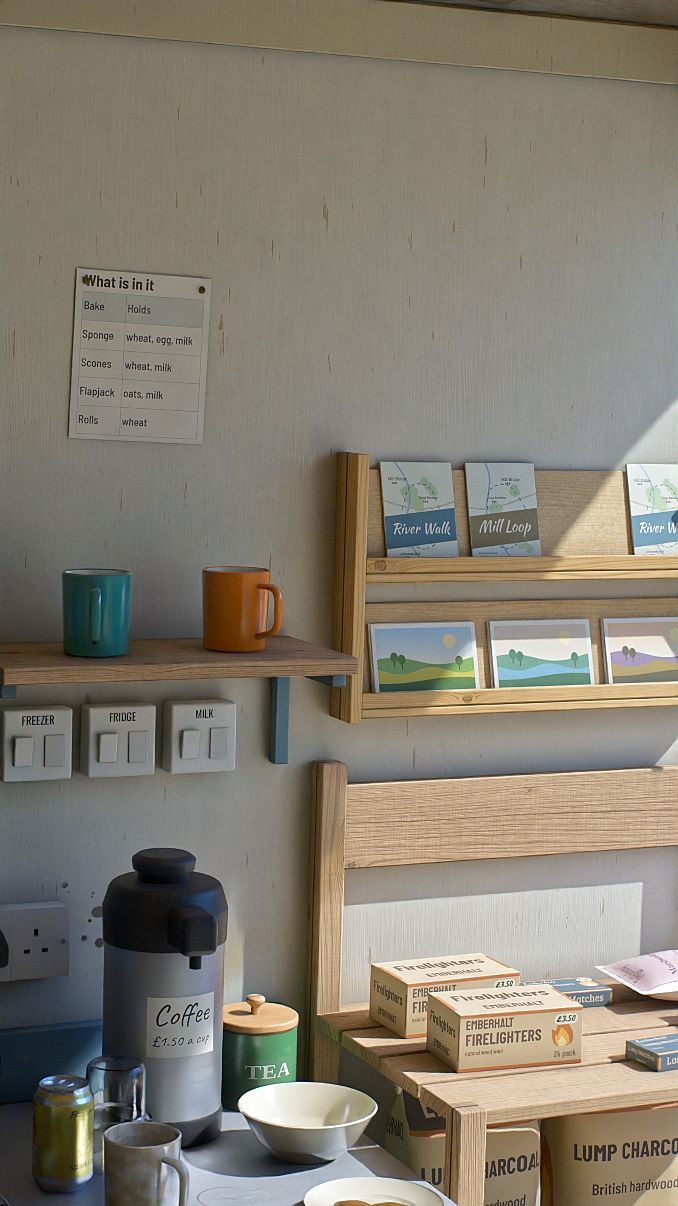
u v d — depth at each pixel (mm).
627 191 2998
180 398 2774
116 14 2678
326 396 2855
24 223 2673
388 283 2872
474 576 2899
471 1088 2626
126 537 2768
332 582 2887
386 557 2851
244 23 2744
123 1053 2620
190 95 2739
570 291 2980
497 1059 2695
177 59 2727
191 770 2801
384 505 2879
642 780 3082
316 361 2844
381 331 2876
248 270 2794
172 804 2832
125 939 2603
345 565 2852
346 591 2851
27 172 2668
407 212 2872
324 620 2889
